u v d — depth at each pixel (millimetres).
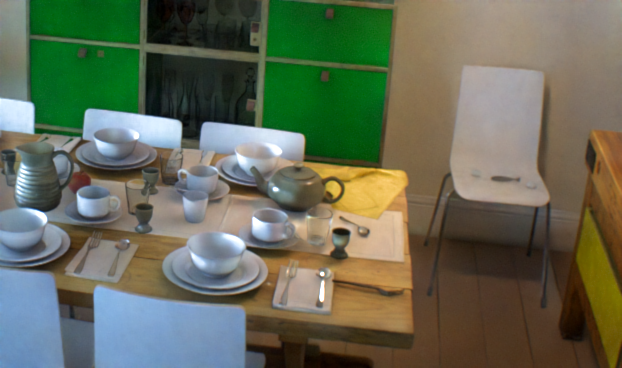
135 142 2910
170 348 2064
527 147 3779
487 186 3563
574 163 3906
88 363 2429
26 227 2406
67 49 3976
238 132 3065
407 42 3967
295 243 2389
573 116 3855
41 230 2318
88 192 2585
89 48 3948
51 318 2158
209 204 2661
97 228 2504
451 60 3936
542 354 3229
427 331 3395
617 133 3140
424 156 4080
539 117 3748
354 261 2344
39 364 2225
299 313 2104
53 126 4092
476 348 3279
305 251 2393
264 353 2643
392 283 2236
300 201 2572
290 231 2464
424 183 4113
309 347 2621
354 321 2070
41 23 3975
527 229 4018
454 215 4092
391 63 3624
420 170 4102
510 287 3701
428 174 4097
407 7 3927
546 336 3343
